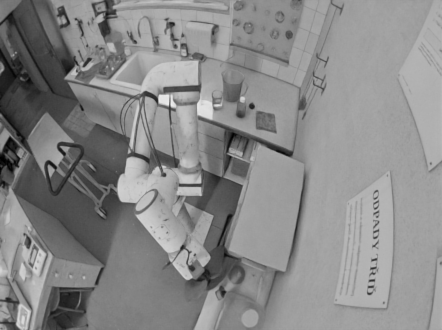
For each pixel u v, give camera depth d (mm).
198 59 1502
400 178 194
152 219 398
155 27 1445
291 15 958
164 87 631
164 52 1600
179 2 1160
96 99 1668
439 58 89
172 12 1274
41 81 2611
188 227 1515
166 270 1561
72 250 1249
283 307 486
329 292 298
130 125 1811
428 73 123
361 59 387
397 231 172
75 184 1189
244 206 645
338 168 452
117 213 1786
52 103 2652
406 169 181
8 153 1734
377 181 257
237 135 1544
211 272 583
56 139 1107
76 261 1113
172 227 430
